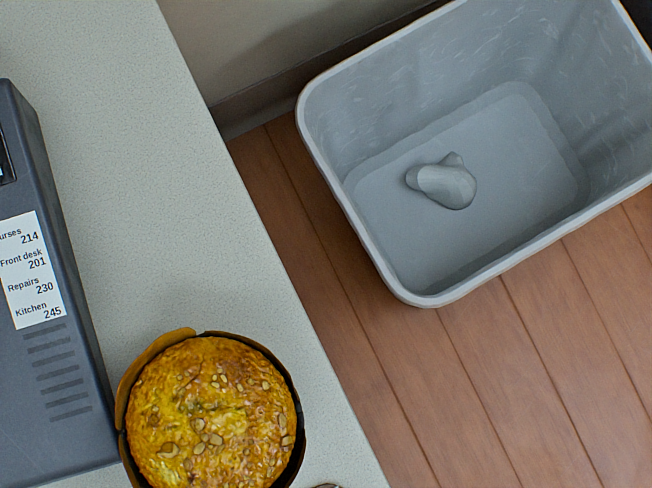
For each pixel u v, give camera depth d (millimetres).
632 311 1456
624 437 1435
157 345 660
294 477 651
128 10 743
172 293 719
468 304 1459
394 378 1448
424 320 1457
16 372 673
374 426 1440
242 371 655
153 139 732
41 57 740
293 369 712
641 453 1432
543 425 1438
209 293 718
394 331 1456
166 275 720
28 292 670
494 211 1470
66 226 717
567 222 1163
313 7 1254
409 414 1442
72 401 675
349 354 1452
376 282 1464
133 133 732
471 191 1434
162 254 722
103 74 738
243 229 723
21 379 673
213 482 648
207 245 722
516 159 1478
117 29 742
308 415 708
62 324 672
